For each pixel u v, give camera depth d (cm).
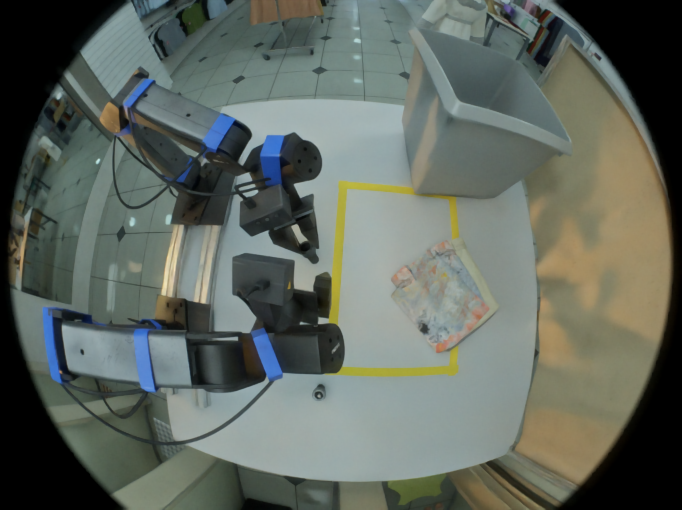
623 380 13.6
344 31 198.7
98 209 140.7
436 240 61.0
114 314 126.6
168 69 182.7
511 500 34.3
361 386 52.9
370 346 55.1
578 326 37.5
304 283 58.6
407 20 215.5
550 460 25.4
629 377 11.7
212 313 56.4
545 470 23.3
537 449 34.6
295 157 30.4
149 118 21.2
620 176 21.1
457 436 48.5
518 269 59.1
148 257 137.0
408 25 209.7
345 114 70.7
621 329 20.7
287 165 30.7
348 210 62.8
